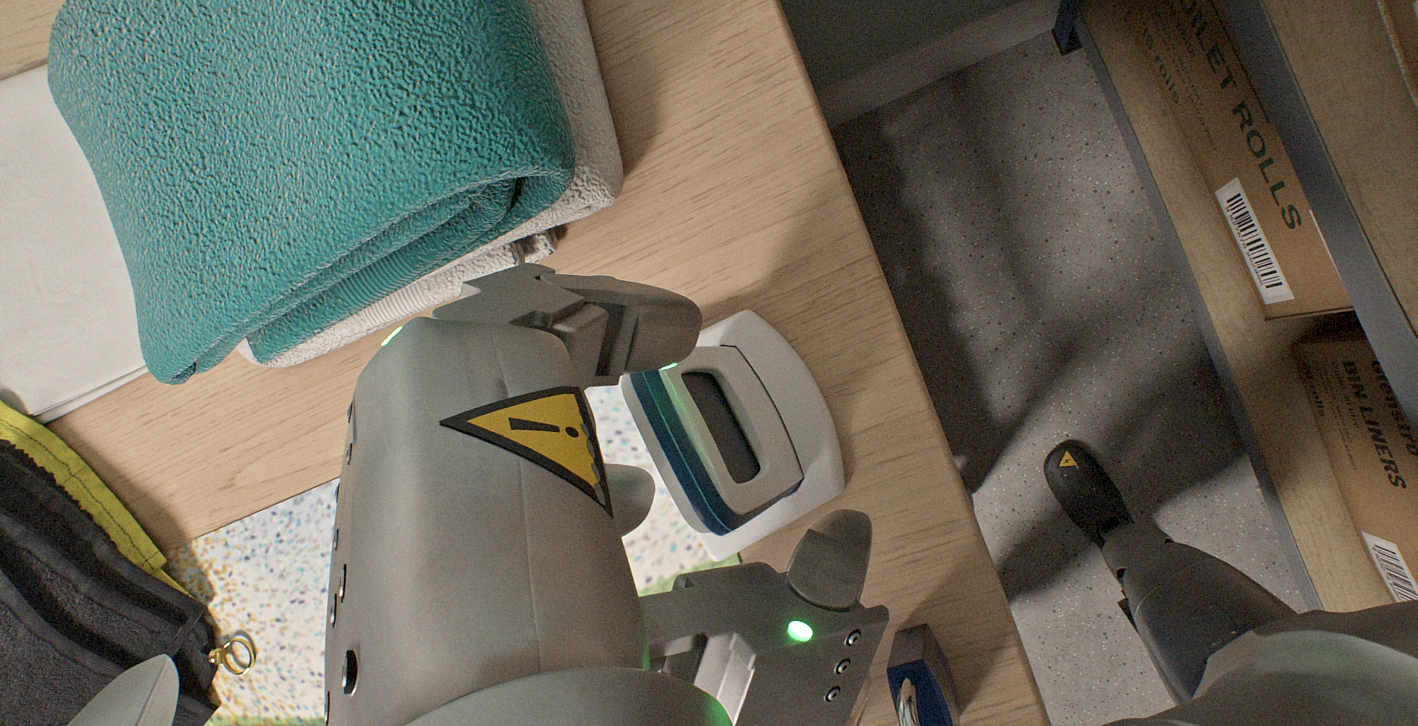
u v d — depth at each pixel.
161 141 0.317
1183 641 0.500
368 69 0.279
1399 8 0.523
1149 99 0.930
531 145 0.286
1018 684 0.319
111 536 0.443
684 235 0.356
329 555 0.412
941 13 0.967
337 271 0.311
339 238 0.293
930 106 1.147
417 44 0.280
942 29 1.014
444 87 0.278
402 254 0.314
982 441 1.133
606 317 0.190
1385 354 0.562
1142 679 1.076
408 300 0.376
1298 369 0.886
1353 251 0.550
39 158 0.463
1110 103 0.975
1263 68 0.574
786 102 0.342
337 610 0.121
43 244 0.464
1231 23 0.594
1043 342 1.109
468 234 0.311
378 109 0.278
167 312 0.321
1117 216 1.079
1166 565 0.598
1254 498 1.035
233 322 0.313
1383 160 0.532
